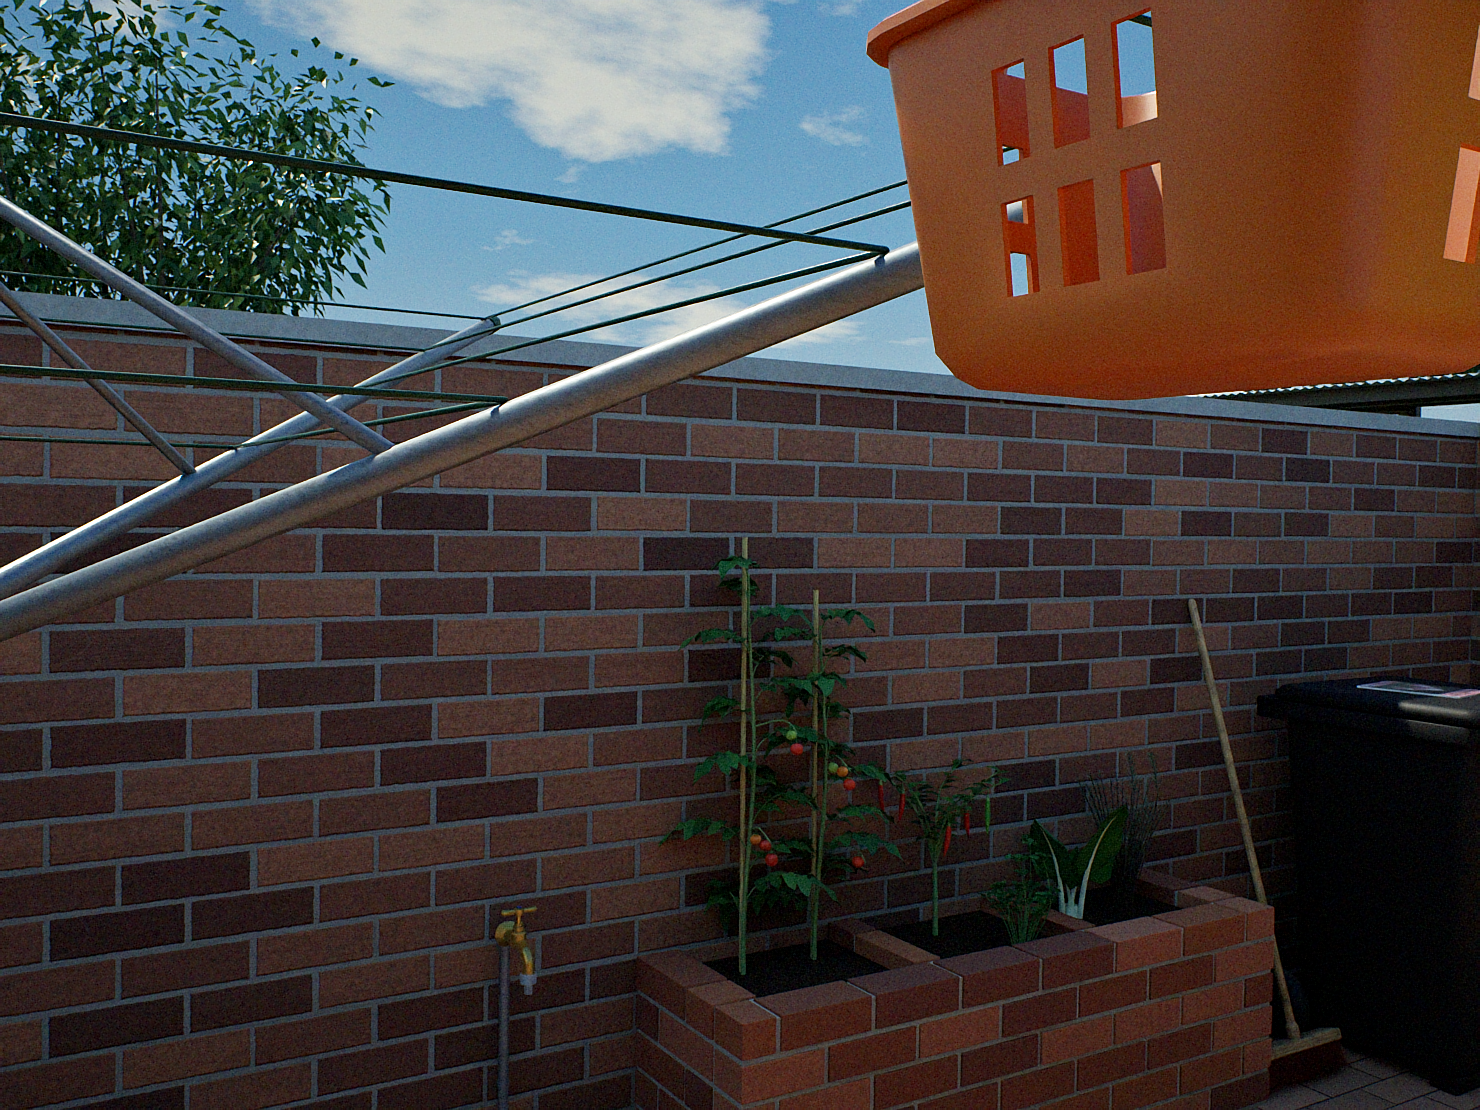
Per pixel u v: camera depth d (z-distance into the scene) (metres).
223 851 2.472
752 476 3.053
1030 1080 2.956
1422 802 3.486
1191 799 3.884
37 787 2.307
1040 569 3.537
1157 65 0.353
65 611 0.845
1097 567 3.649
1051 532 3.553
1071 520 3.591
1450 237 0.397
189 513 2.421
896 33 0.433
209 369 2.430
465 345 2.002
